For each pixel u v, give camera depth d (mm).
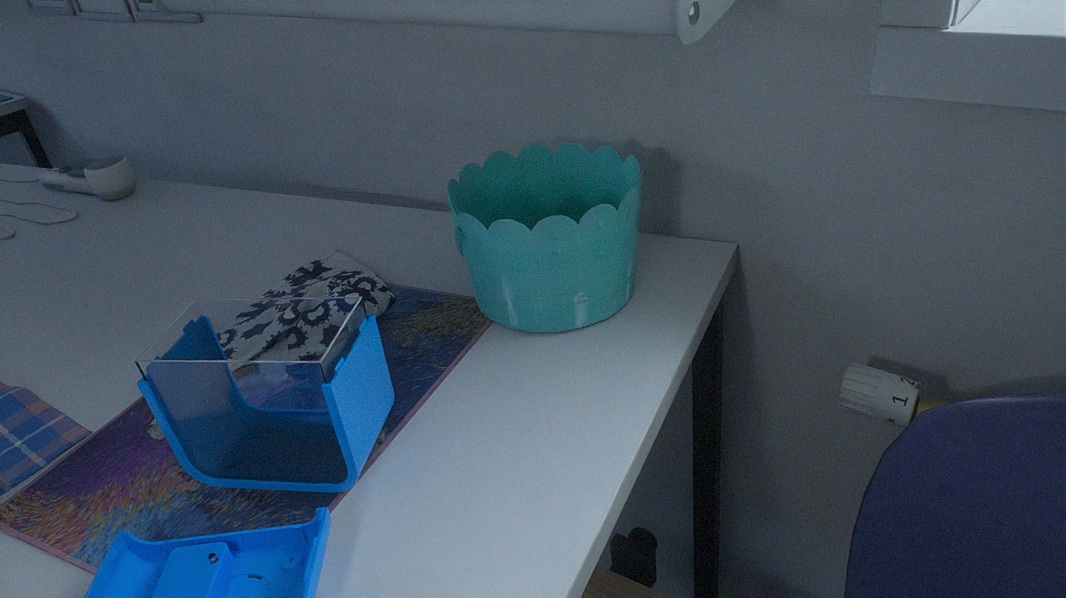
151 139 1617
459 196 762
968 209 659
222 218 1063
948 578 654
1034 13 595
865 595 708
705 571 1074
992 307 688
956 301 706
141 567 529
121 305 883
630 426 601
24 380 772
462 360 704
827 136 705
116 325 844
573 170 807
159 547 530
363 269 857
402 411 648
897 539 666
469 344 719
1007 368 708
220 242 996
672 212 859
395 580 504
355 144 1171
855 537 686
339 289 756
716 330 845
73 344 821
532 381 665
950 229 677
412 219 980
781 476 957
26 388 759
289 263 919
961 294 700
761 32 695
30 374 781
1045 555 600
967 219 664
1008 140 614
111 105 1658
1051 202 617
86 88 1697
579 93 857
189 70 1374
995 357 710
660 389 634
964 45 583
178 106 1468
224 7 831
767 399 909
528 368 681
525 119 928
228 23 1222
